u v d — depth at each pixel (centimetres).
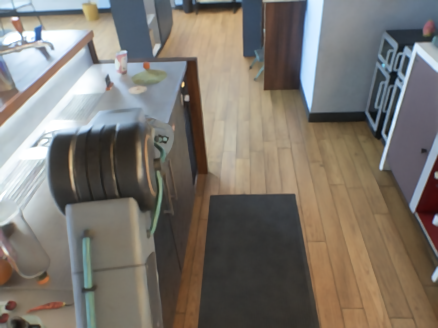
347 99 303.0
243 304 181.6
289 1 317.5
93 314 33.2
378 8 256.3
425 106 195.8
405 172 221.8
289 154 281.9
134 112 44.9
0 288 92.7
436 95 184.1
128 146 33.9
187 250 211.5
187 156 214.1
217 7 644.8
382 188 245.0
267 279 192.5
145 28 416.4
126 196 34.5
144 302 34.2
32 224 110.4
